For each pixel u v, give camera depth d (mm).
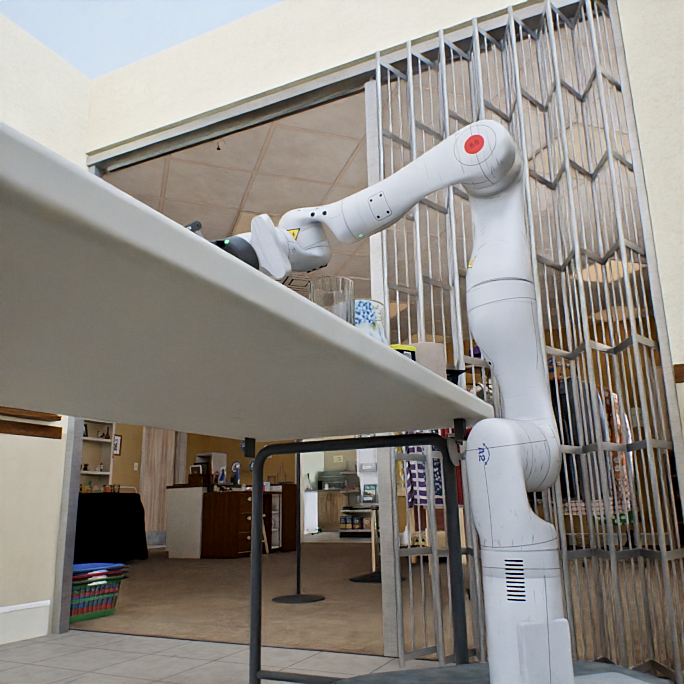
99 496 6493
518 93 2274
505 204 910
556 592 736
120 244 399
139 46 3448
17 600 2773
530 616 719
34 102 3189
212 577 5213
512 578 733
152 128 3265
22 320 535
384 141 4249
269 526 7802
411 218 2539
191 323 553
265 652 2441
